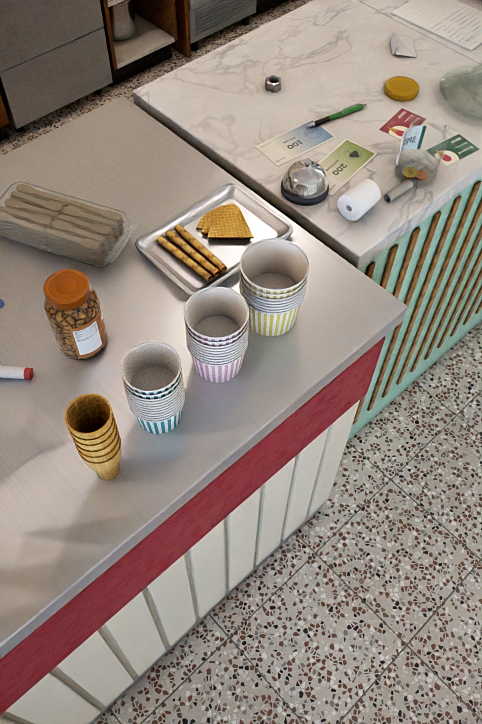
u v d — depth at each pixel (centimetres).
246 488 108.5
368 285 103.4
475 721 149.1
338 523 174.8
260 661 155.5
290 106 129.0
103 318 93.2
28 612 75.2
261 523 134.4
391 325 100.9
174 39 283.7
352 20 147.0
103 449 75.2
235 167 119.3
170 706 150.0
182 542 102.5
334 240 109.6
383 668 155.1
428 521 175.4
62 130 123.9
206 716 148.9
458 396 197.4
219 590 145.6
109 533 80.5
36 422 89.0
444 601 164.0
